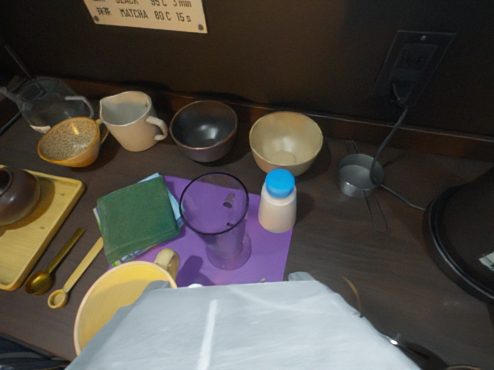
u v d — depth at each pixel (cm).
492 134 43.8
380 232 41.1
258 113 52.8
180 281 38.7
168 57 49.6
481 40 33.7
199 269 39.5
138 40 48.4
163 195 43.9
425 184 45.2
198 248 41.3
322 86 45.4
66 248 42.3
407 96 38.4
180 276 39.1
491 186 30.9
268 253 40.2
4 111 60.2
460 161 47.4
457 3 31.4
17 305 38.5
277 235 41.7
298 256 39.8
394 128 37.7
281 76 46.1
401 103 38.0
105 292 31.0
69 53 56.0
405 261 38.4
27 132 59.1
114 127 47.3
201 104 50.4
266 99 51.2
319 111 49.9
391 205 43.5
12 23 53.6
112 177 50.4
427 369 31.4
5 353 41.0
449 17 32.7
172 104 57.8
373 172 46.6
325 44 39.6
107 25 47.6
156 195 44.1
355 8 34.7
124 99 53.0
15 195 41.7
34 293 37.9
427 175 46.2
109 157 53.3
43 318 37.3
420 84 39.8
